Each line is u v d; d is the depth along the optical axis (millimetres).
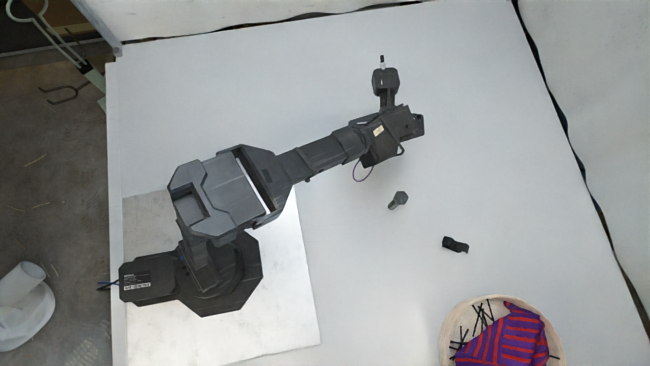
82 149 1578
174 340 711
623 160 743
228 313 727
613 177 765
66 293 1410
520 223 810
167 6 830
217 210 359
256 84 894
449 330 683
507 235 801
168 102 874
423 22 957
